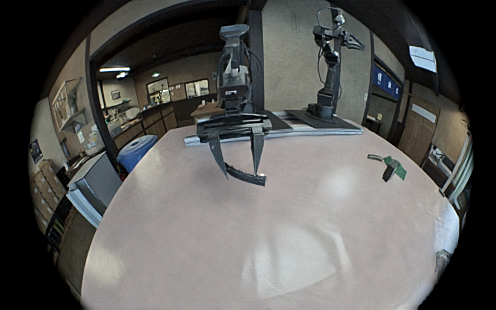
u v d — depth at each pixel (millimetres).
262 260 156
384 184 247
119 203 223
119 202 226
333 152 412
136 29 395
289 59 924
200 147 474
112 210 197
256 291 114
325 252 151
